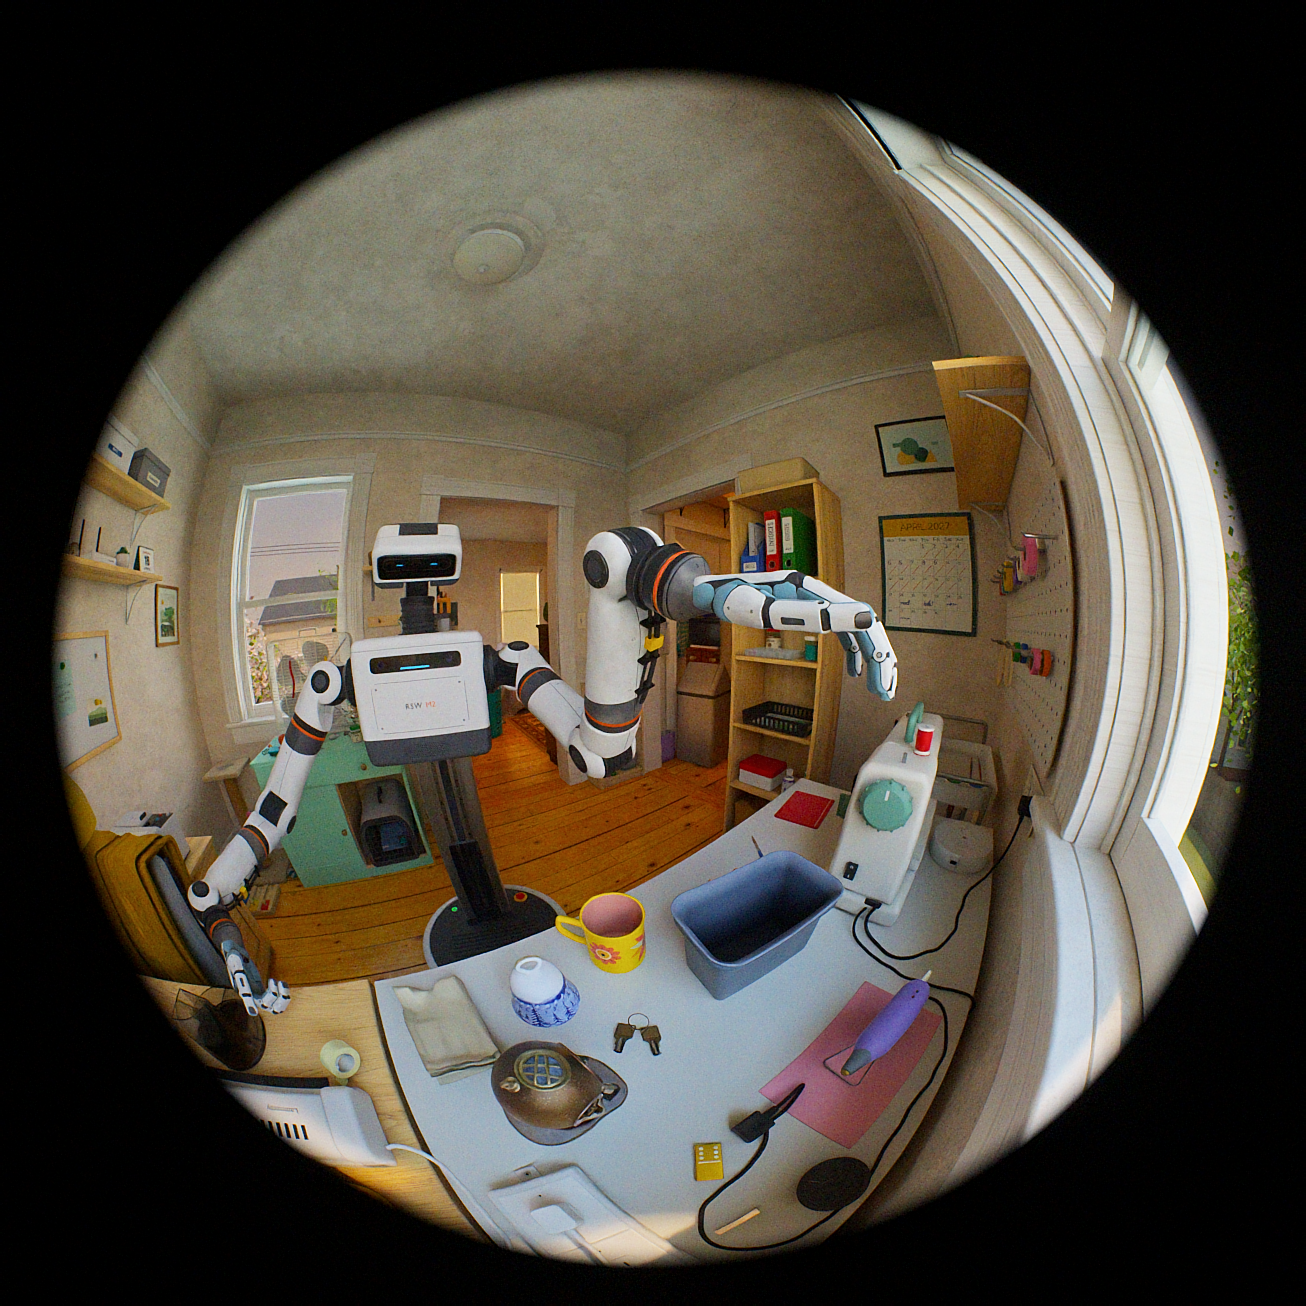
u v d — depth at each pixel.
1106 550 0.126
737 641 1.545
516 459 1.898
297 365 0.591
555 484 2.114
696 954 0.328
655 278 0.816
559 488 2.112
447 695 0.602
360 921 0.850
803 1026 0.236
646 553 0.274
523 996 0.253
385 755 0.545
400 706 0.552
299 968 0.447
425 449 1.497
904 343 0.816
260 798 0.343
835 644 1.314
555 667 2.357
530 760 2.869
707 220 0.471
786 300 0.873
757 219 0.431
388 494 1.418
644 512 2.386
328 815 1.020
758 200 0.334
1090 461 0.109
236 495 0.716
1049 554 0.321
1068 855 0.146
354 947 0.703
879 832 0.386
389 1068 0.114
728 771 1.634
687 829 1.889
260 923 0.502
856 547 1.304
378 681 0.526
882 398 1.016
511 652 0.689
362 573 1.393
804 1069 0.171
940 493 0.960
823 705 1.288
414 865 1.318
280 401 0.723
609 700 0.396
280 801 0.381
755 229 0.486
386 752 0.545
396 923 0.924
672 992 0.319
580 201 0.358
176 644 0.502
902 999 0.173
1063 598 0.275
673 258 0.693
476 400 1.614
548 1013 0.254
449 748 0.615
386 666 0.531
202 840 0.324
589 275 0.773
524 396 1.692
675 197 0.363
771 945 0.276
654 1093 0.166
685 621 3.539
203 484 0.504
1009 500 0.632
